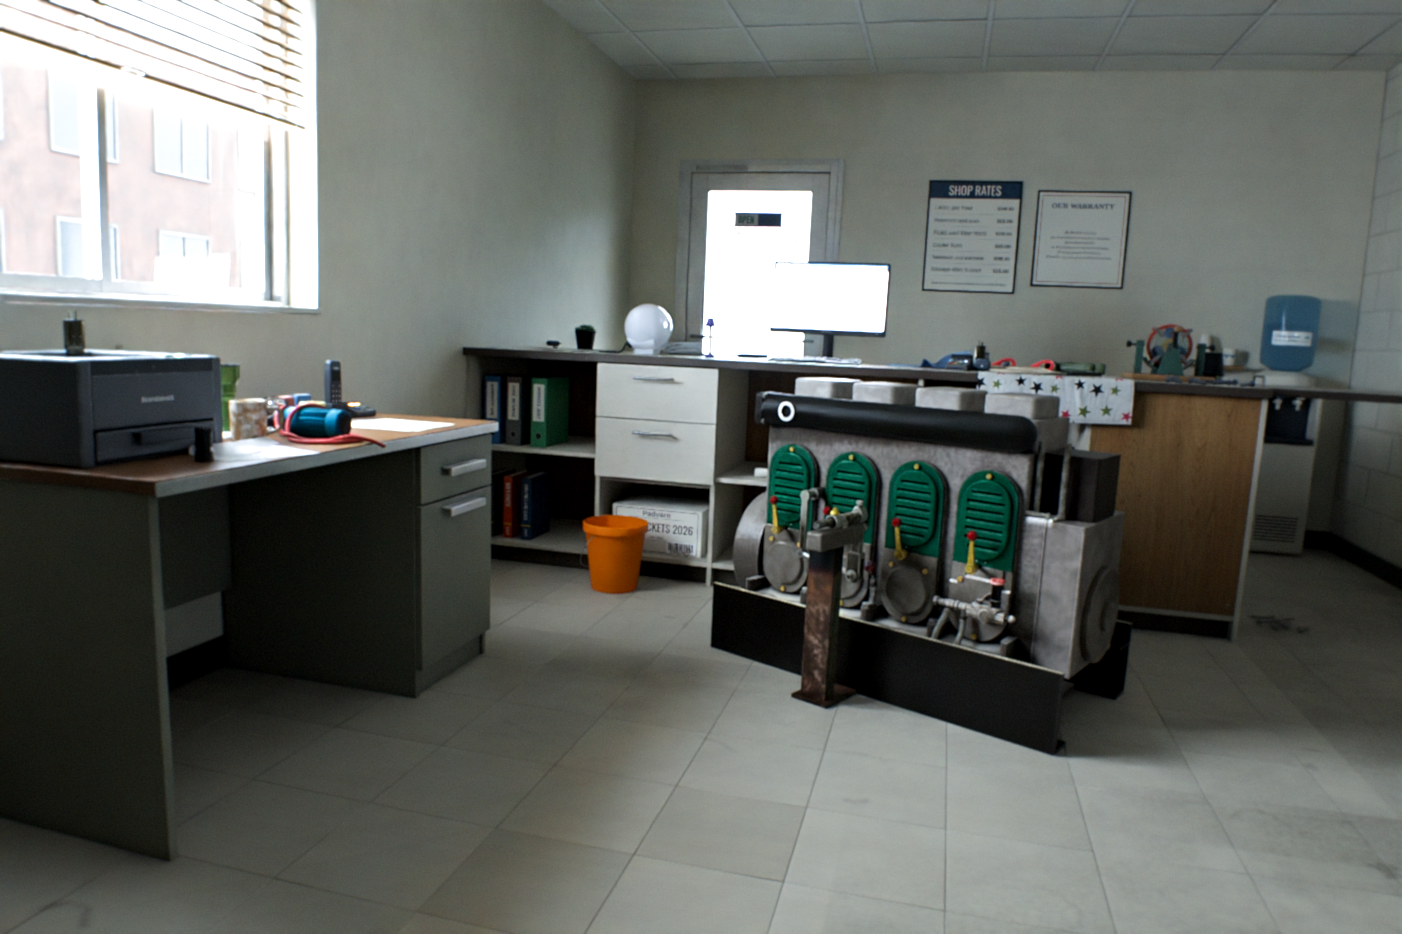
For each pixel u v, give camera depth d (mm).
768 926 1633
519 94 4265
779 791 2131
